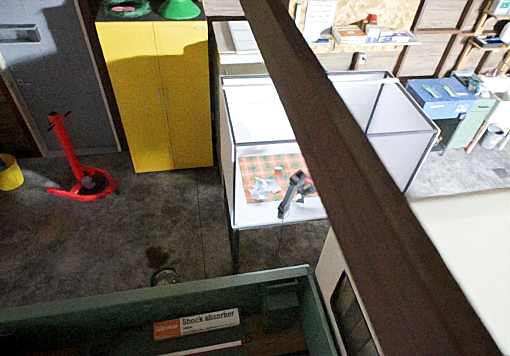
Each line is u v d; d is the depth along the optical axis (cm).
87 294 308.7
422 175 447.7
